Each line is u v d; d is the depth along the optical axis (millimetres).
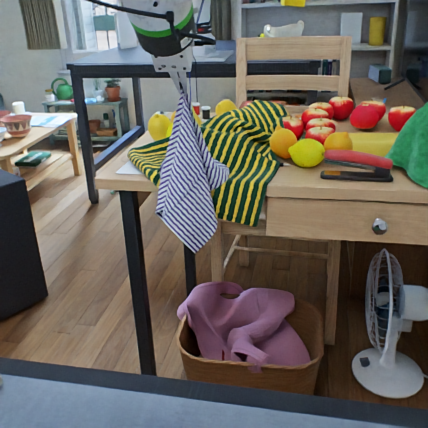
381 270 1833
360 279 1866
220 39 3429
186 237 1045
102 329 1798
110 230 2528
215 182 1056
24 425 526
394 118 1333
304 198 1052
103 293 2010
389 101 2032
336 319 1795
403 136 1071
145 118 3936
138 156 1201
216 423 518
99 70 2474
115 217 2668
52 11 3591
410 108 1334
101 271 2166
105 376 592
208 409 536
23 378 590
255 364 1322
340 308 1854
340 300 1900
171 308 1898
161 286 2039
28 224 1839
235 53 2613
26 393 568
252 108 1377
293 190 1041
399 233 1039
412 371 1508
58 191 3046
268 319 1526
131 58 2603
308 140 1115
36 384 580
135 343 1720
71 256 2299
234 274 2101
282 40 1770
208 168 1036
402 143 1070
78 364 1636
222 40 3223
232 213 1081
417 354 1613
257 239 2375
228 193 1065
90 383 582
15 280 1853
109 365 1626
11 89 4076
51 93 4016
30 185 2760
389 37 3229
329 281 1582
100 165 2868
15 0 3768
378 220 1011
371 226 1020
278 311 1538
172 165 1007
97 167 2829
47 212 2766
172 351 1675
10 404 554
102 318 1858
